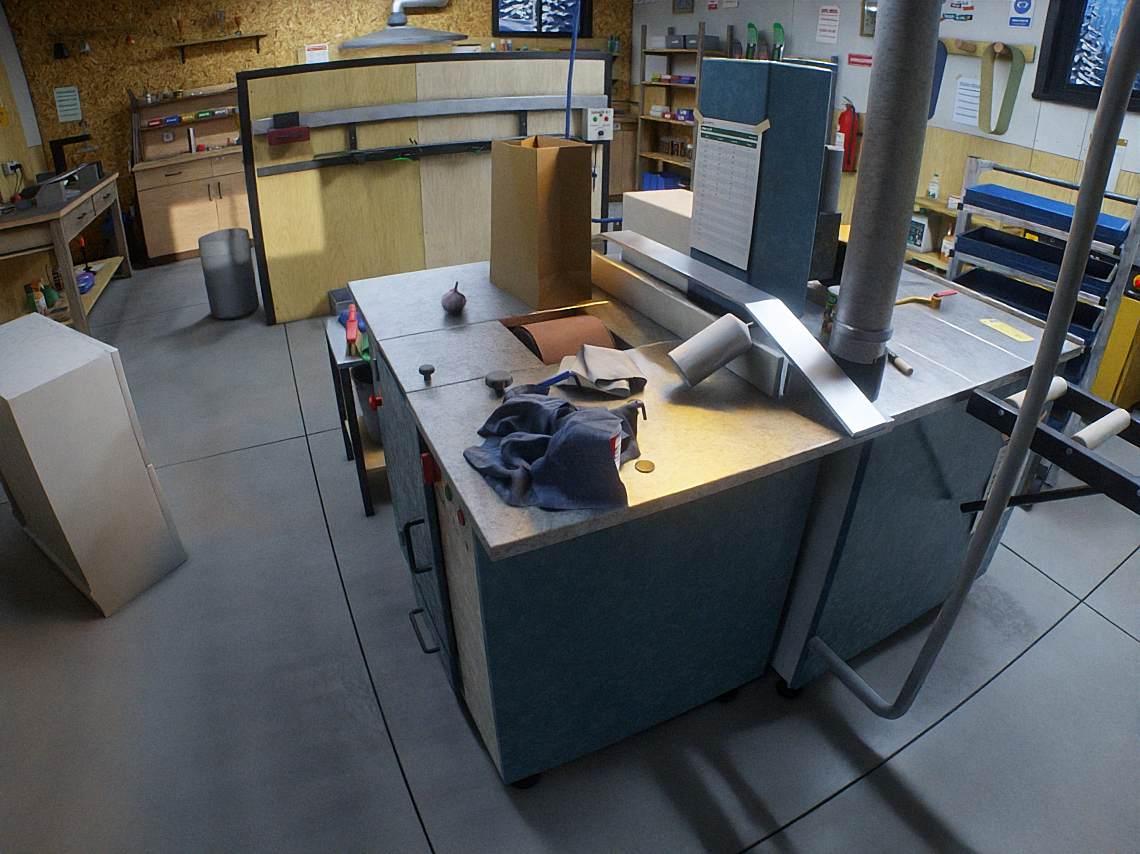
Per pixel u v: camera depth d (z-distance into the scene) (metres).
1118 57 0.579
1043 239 2.785
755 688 1.585
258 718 1.438
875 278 1.000
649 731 1.477
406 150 3.445
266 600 1.808
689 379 1.085
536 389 1.020
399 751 1.401
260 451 2.523
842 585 1.315
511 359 1.216
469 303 1.477
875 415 1.011
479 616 1.023
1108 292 1.926
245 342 3.506
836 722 1.473
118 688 1.446
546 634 1.073
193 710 1.427
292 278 3.670
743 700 1.552
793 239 1.352
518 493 0.833
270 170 3.296
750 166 1.258
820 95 1.219
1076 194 3.023
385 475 2.407
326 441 2.605
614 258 1.862
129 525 1.705
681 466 0.914
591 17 6.330
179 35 4.694
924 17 0.792
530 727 1.179
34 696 1.379
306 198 3.505
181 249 5.058
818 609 1.338
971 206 2.116
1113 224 2.018
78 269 4.401
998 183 3.468
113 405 1.593
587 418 0.842
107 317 3.947
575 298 1.479
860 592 1.375
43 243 3.093
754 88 1.190
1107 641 1.605
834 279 1.577
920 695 1.521
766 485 1.161
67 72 4.375
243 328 3.694
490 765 1.384
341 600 1.834
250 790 1.255
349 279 3.836
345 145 3.473
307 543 2.049
